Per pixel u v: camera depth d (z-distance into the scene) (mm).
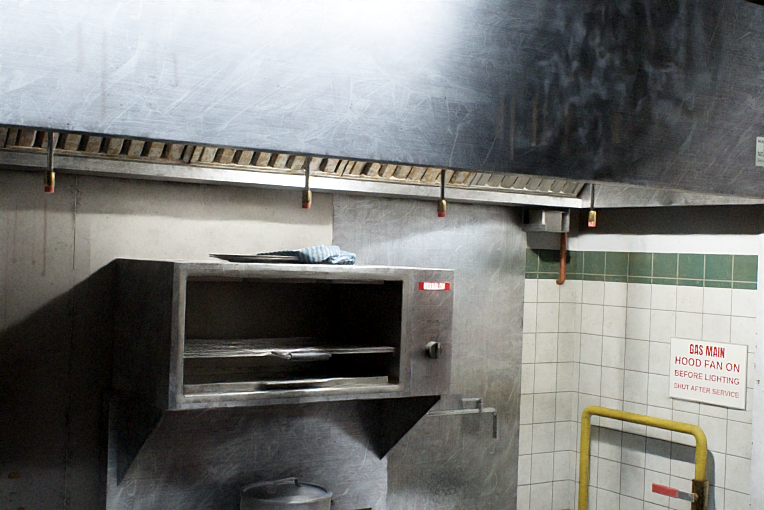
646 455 3498
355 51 2002
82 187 2768
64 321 2749
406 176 3154
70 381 2761
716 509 3257
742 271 3203
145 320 2631
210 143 1837
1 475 2666
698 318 3336
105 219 2805
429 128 2105
